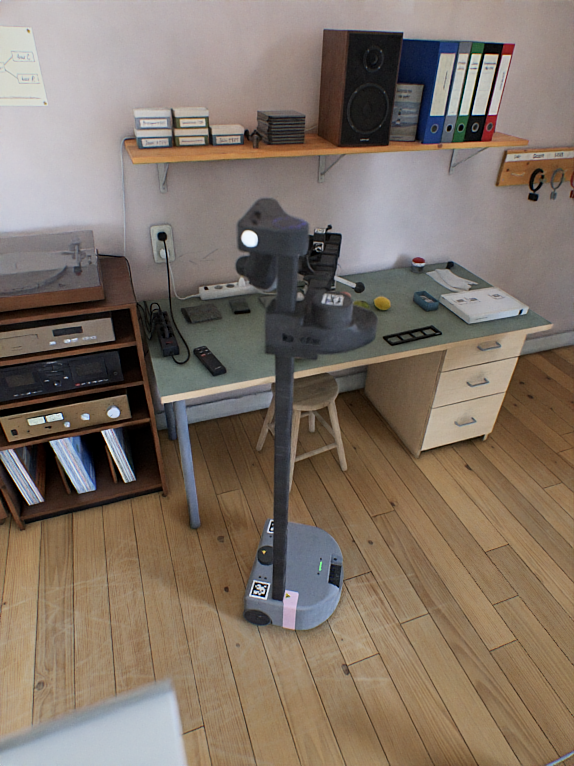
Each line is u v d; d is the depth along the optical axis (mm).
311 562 1747
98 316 1639
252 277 1068
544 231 2695
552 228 2703
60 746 521
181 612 1749
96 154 1746
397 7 1816
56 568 1874
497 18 1964
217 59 1712
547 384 2957
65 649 1635
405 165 2185
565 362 3162
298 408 2017
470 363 2121
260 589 1658
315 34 1773
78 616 1727
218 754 1413
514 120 2247
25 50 1521
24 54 1526
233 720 1483
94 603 1767
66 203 1801
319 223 2199
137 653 1632
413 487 2260
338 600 1751
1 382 1628
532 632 1729
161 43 1631
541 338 3187
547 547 2017
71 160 1730
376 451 2445
